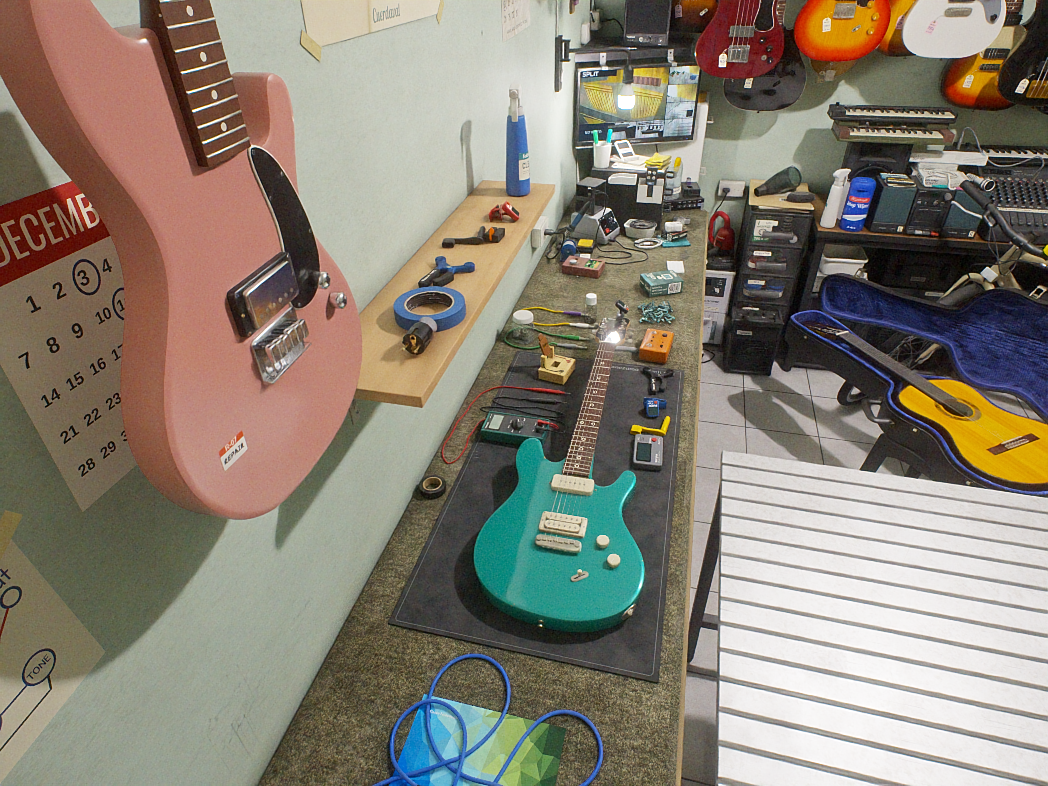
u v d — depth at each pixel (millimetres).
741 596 1164
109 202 452
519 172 1475
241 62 722
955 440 1854
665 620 1152
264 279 577
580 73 2573
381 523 1273
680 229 2485
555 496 1310
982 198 2321
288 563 954
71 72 391
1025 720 975
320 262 686
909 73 2744
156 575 695
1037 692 1010
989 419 1928
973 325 2088
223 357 554
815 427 2814
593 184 2425
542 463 1381
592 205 2447
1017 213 2584
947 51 2415
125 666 669
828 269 2879
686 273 2280
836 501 1348
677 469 1468
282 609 954
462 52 1376
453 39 1318
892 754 939
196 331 519
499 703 1035
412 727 1005
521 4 1753
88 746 635
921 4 2355
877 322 2341
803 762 938
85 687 622
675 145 2857
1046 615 1120
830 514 1326
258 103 575
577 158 2905
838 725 975
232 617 837
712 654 1955
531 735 992
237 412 581
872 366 2204
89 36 399
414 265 1216
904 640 1087
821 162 3028
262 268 585
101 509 614
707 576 1693
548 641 1119
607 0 2859
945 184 2561
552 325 1997
